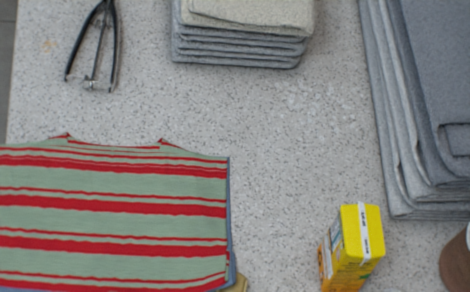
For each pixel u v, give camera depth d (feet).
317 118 3.677
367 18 3.916
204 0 3.399
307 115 3.675
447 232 3.523
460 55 3.374
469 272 3.245
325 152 3.604
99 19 3.682
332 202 3.499
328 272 3.217
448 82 3.300
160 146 3.458
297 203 3.471
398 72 3.487
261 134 3.593
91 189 3.315
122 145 3.461
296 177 3.526
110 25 3.683
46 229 3.207
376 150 3.651
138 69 3.642
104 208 3.287
